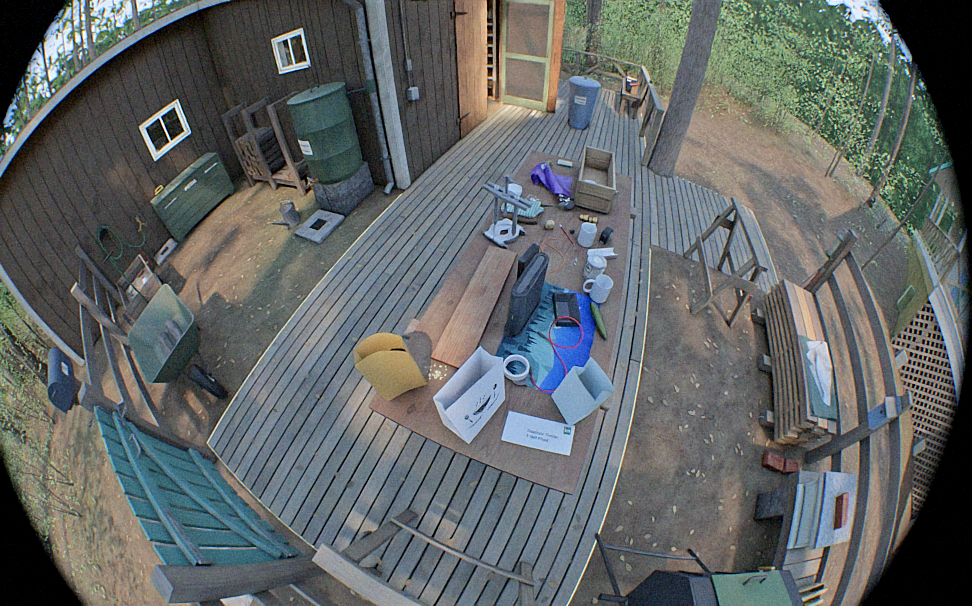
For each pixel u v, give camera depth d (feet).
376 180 10.538
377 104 7.738
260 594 1.910
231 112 9.001
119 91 4.239
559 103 16.428
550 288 4.292
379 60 6.670
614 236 4.963
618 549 3.550
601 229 5.073
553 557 3.898
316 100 6.501
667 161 10.572
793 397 4.131
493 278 4.349
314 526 4.170
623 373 6.038
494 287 4.250
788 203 10.759
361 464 5.034
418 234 8.843
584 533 4.124
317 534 4.076
